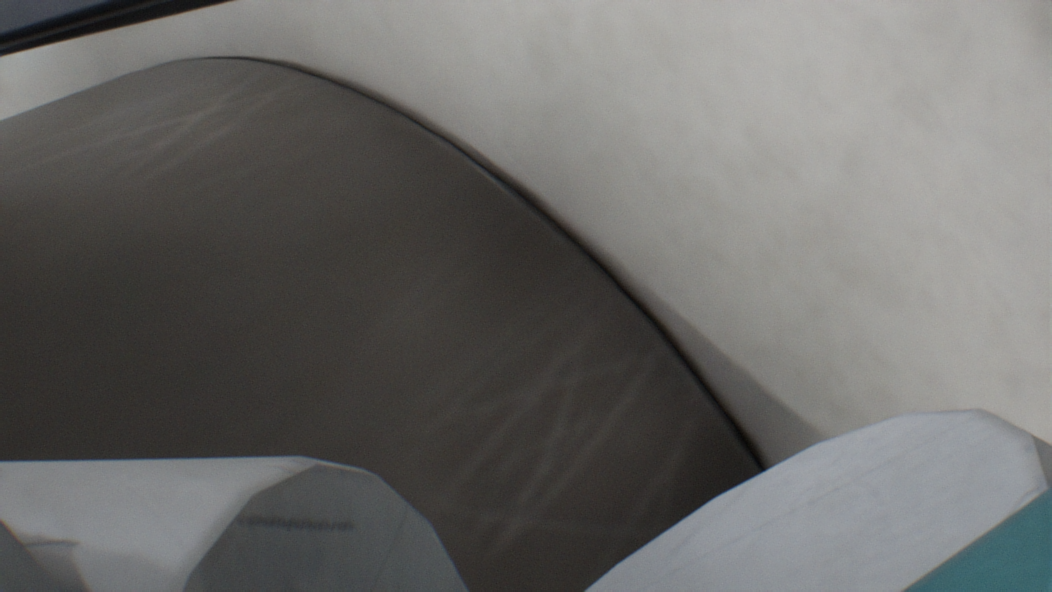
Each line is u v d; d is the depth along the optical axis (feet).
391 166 0.981
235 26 1.070
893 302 0.895
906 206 0.869
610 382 0.947
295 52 1.051
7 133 1.006
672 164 0.934
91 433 0.831
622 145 0.947
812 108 0.876
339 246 0.935
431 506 0.874
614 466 0.928
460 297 0.938
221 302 0.896
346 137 0.992
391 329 0.914
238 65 1.055
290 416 0.869
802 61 0.868
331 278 0.922
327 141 0.987
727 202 0.925
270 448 0.856
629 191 0.956
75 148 0.973
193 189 0.947
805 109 0.878
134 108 1.012
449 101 1.000
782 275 0.924
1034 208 0.833
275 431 0.862
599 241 0.981
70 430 0.828
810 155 0.887
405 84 1.013
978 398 0.890
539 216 0.985
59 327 0.863
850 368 0.925
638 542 0.920
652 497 0.933
